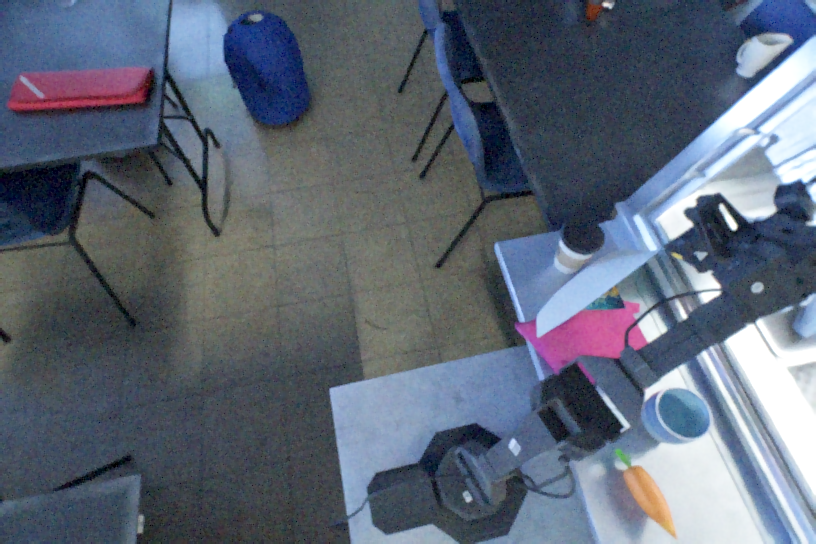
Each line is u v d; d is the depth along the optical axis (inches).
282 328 73.56
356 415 38.26
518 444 24.38
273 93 87.30
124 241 82.18
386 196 85.96
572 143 52.83
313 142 92.92
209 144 93.19
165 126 66.47
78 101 56.55
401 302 75.38
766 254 19.10
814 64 27.78
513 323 73.24
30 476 63.64
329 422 66.39
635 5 65.23
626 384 21.59
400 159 90.30
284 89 87.72
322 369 70.19
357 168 89.39
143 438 65.80
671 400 31.90
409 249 80.26
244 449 64.82
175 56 106.81
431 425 37.76
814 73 28.03
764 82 30.26
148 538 59.76
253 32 79.87
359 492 35.46
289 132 94.39
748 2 112.70
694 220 23.18
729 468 30.80
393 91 99.73
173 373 70.32
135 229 83.40
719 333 20.25
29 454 65.03
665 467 30.91
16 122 56.17
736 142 32.73
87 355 71.98
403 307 74.94
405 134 93.51
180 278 78.32
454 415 38.11
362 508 34.21
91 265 65.76
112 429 66.48
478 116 70.91
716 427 32.07
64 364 71.34
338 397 39.01
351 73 102.81
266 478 62.95
